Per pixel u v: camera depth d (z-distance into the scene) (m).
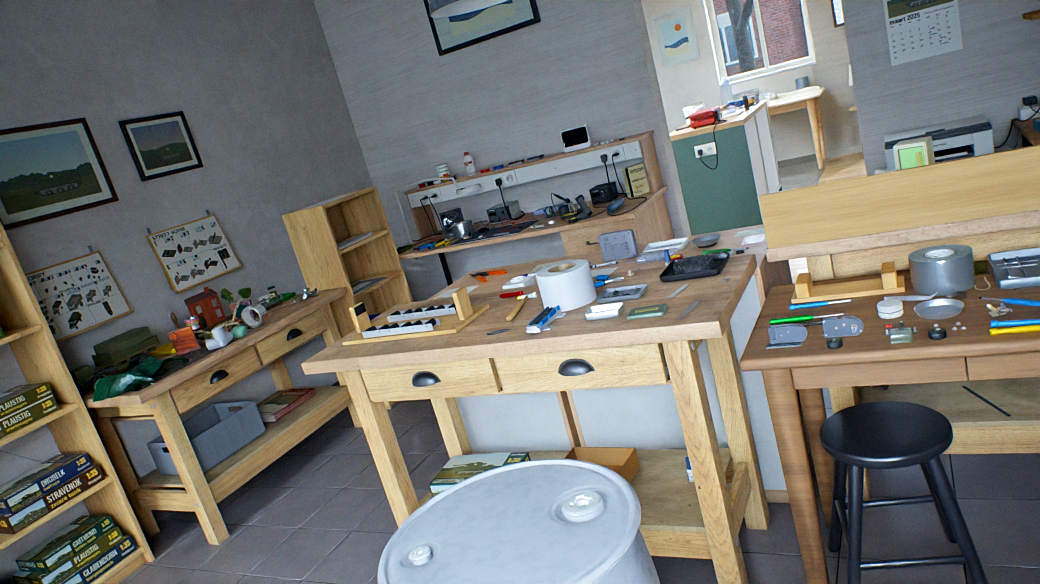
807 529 1.761
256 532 3.151
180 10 3.979
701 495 1.875
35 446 3.096
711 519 1.887
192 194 3.911
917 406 1.832
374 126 5.043
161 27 3.863
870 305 1.744
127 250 3.555
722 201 5.513
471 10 2.323
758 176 5.591
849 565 1.775
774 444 2.275
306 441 4.029
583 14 4.165
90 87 3.487
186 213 3.866
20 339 2.984
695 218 5.647
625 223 3.787
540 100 4.455
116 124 3.581
